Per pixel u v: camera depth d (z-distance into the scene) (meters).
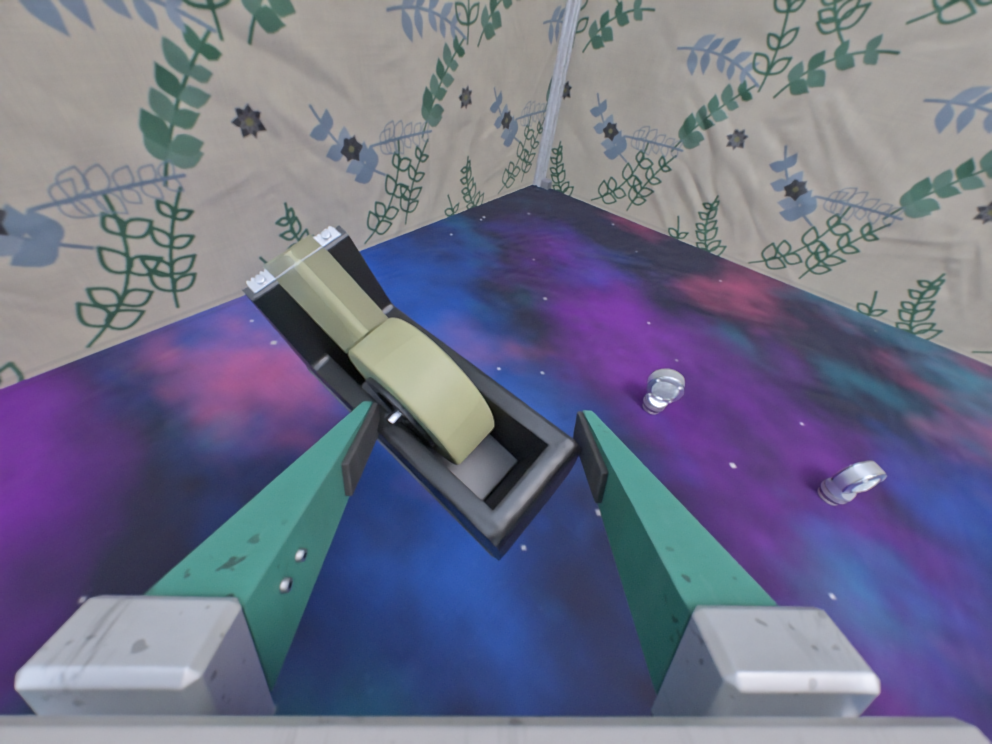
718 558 0.075
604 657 0.261
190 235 0.402
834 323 0.611
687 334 0.540
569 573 0.297
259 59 0.373
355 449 0.108
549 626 0.270
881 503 0.379
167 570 0.265
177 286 0.417
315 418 0.366
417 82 0.519
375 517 0.308
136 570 0.263
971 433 0.468
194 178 0.380
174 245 0.395
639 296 0.595
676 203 0.734
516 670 0.250
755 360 0.517
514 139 0.745
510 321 0.510
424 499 0.324
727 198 0.680
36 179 0.301
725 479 0.376
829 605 0.304
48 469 0.302
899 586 0.322
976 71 0.462
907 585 0.324
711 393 0.460
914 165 0.529
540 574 0.293
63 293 0.347
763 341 0.551
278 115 0.409
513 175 0.803
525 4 0.597
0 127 0.276
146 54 0.313
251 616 0.063
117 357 0.388
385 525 0.305
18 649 0.228
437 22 0.498
